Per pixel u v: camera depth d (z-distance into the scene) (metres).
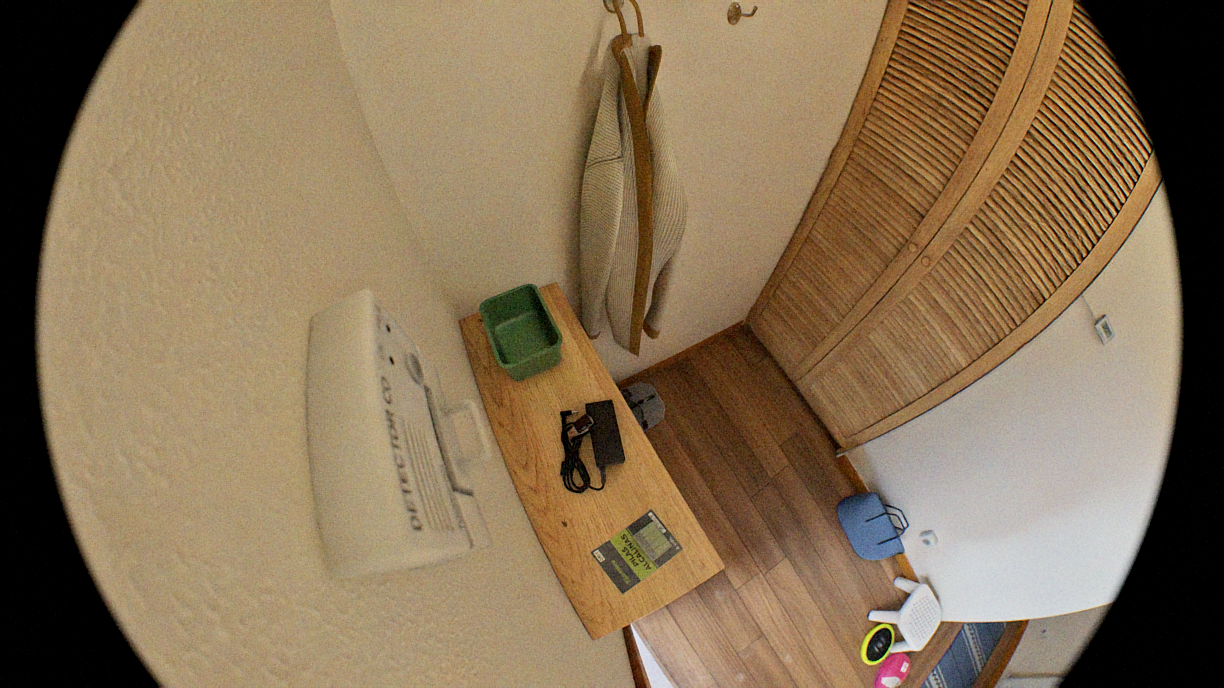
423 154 0.405
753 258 1.227
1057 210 0.252
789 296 1.398
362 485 0.087
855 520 1.081
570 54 0.386
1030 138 0.253
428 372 0.189
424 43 0.279
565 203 0.621
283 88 0.108
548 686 0.151
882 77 0.579
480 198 0.519
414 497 0.099
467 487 0.157
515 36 0.330
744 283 1.376
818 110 0.699
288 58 0.107
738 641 0.923
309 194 0.149
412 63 0.292
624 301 0.747
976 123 0.391
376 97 0.300
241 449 0.057
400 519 0.084
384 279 0.274
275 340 0.094
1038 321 0.385
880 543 0.941
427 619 0.103
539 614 0.246
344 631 0.056
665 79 0.485
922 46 0.404
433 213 0.492
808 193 1.037
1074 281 0.244
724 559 1.147
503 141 0.458
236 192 0.074
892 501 1.060
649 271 0.641
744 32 0.443
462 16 0.274
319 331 0.121
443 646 0.098
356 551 0.073
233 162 0.070
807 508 1.250
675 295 1.146
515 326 0.655
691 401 1.571
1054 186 0.236
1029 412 0.430
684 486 1.339
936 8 0.286
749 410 1.543
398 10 0.224
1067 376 0.291
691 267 1.049
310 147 0.153
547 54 0.373
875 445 1.126
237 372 0.066
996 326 0.536
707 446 1.443
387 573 0.100
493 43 0.325
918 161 0.620
